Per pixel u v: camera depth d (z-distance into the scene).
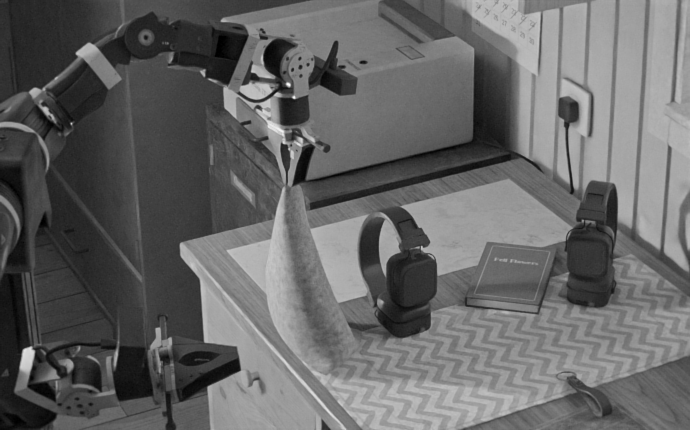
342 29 3.418
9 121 2.324
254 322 2.779
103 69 2.383
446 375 2.635
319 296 2.626
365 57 3.204
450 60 3.227
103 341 2.033
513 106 3.318
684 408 2.548
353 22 3.450
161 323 2.145
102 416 3.845
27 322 2.309
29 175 2.207
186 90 3.577
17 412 2.105
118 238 3.837
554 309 2.798
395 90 3.199
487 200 3.131
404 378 2.629
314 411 2.696
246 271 2.919
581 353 2.682
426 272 2.675
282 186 3.235
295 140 2.536
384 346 2.709
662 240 2.965
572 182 3.139
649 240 2.996
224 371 2.100
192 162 3.657
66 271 4.413
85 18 3.687
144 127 3.568
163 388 2.093
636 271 2.900
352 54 3.307
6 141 2.224
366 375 2.638
